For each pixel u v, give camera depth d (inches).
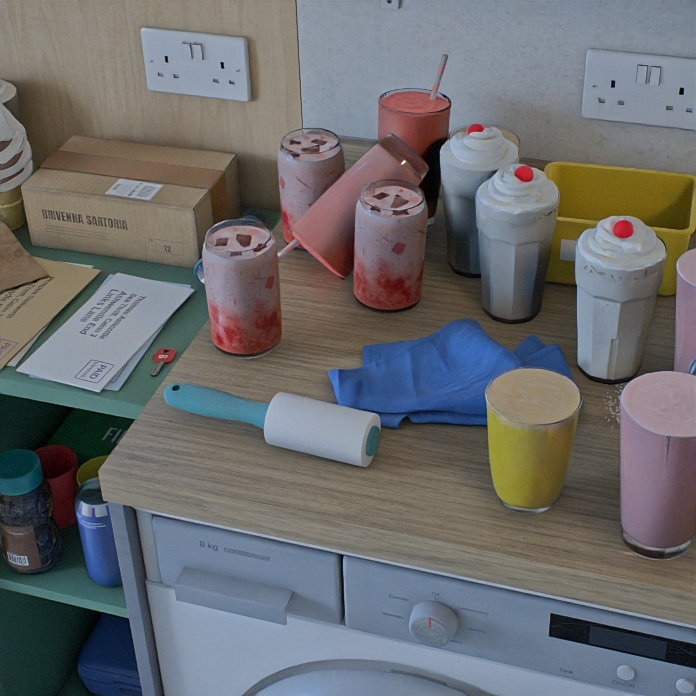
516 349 54.01
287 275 60.34
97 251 66.67
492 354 53.24
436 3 60.75
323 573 50.79
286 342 56.01
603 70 59.66
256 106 66.97
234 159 67.56
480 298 58.33
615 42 59.11
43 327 61.40
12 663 75.52
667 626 46.85
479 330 54.48
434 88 60.50
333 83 64.81
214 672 56.86
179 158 67.64
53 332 61.31
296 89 65.68
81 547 71.65
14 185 66.85
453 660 51.52
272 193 69.71
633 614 46.98
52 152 72.81
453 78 62.62
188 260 65.23
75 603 68.99
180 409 51.33
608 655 48.42
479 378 52.71
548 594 45.73
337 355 55.13
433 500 47.67
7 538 68.93
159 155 67.97
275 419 49.11
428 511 47.20
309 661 54.37
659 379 43.40
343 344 55.77
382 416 51.13
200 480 48.93
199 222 64.22
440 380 53.08
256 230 54.03
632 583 44.20
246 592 51.95
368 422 48.23
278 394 49.77
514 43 60.65
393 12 61.68
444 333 55.26
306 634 53.45
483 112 63.14
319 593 51.53
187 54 65.99
